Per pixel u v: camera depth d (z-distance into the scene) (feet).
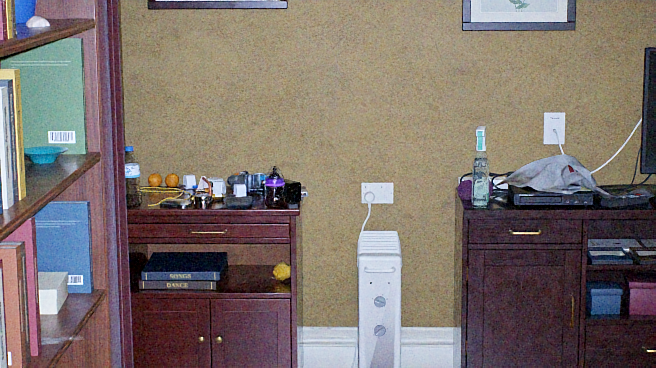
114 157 12.090
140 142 15.361
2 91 6.898
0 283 6.780
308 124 15.260
